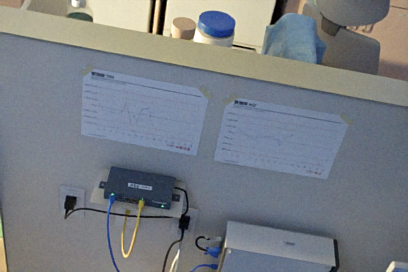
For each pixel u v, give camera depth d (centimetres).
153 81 136.8
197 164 153.4
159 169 155.8
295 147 146.6
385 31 359.2
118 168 153.7
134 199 149.7
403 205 157.0
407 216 159.7
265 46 209.0
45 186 164.0
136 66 134.5
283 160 149.8
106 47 133.1
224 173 154.7
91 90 140.1
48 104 144.2
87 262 185.8
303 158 148.7
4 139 153.3
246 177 155.0
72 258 185.1
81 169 158.3
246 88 136.0
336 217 162.3
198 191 160.1
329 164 149.4
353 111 137.8
